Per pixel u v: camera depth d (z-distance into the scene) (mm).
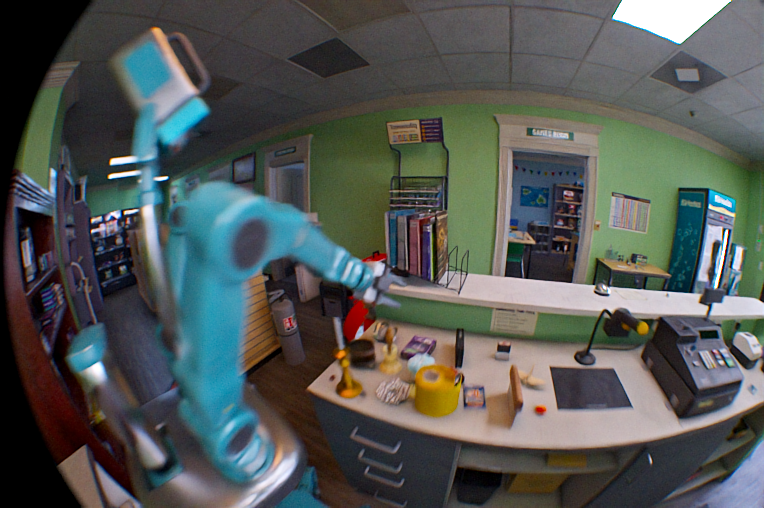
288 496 624
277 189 3719
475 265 2912
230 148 3629
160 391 1047
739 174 1321
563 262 5752
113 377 130
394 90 2354
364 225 3204
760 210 1069
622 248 2323
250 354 1701
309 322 2724
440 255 1016
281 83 1768
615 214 2264
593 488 526
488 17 1017
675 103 1206
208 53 848
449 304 1077
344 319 2821
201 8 404
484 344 966
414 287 1019
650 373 633
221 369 204
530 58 1449
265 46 1082
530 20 962
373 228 3176
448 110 2530
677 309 703
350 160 3030
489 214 2717
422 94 2456
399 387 691
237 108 2038
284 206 291
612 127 2013
